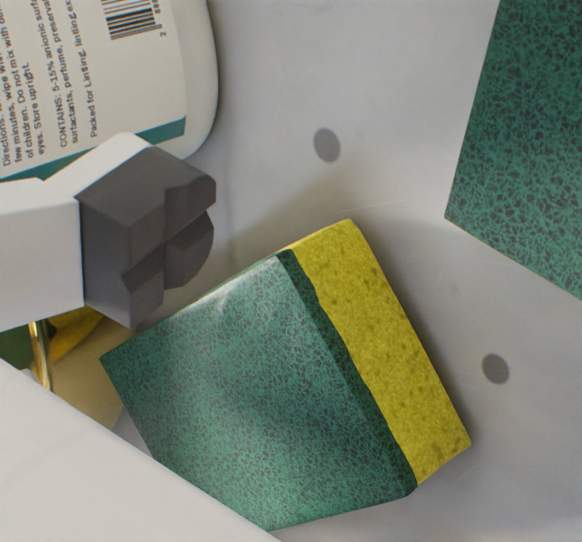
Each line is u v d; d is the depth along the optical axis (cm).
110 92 27.2
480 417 29.6
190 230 14.7
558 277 21.9
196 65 29.3
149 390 32.9
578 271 21.5
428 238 28.2
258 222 32.0
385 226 28.9
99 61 26.7
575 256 21.4
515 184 21.7
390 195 28.4
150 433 34.0
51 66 25.7
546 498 29.3
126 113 27.8
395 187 28.2
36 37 25.3
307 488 30.1
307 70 28.4
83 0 26.2
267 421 29.9
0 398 10.0
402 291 29.5
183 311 30.2
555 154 20.8
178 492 9.6
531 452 28.9
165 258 14.6
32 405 10.0
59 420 10.0
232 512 9.7
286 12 28.0
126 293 14.0
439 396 29.0
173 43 28.4
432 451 28.5
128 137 14.3
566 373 27.1
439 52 25.5
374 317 28.2
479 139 21.9
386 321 28.4
